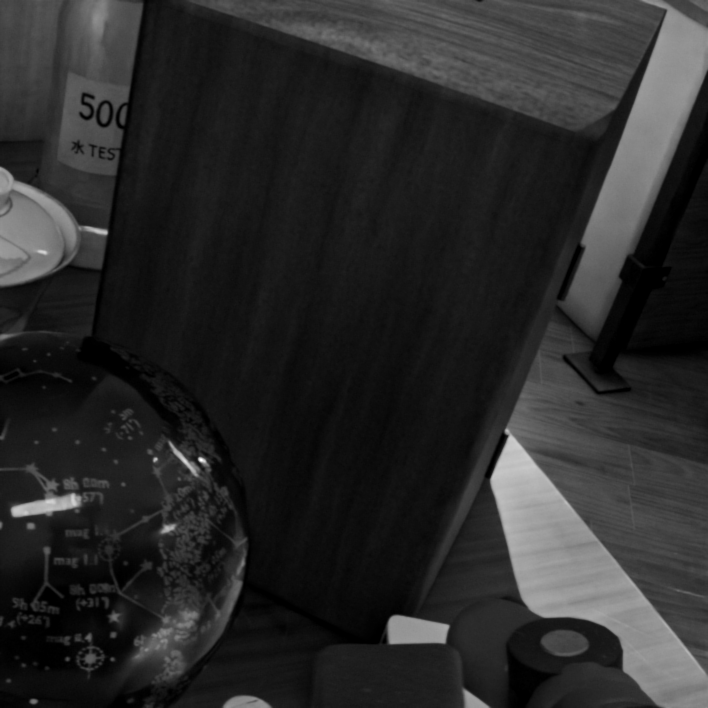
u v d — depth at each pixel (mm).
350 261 394
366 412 416
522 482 553
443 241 373
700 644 1468
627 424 1838
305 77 375
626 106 395
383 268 389
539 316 388
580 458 1758
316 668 119
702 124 1667
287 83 379
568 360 1958
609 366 1919
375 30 364
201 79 396
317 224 395
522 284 365
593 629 217
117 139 613
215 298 431
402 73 358
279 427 440
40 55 757
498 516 532
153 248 436
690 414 1876
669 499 1698
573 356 1965
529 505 540
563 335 2028
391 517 429
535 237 356
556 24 388
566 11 401
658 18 409
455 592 492
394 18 372
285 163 392
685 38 1736
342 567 451
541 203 350
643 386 1927
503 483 551
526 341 375
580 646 211
